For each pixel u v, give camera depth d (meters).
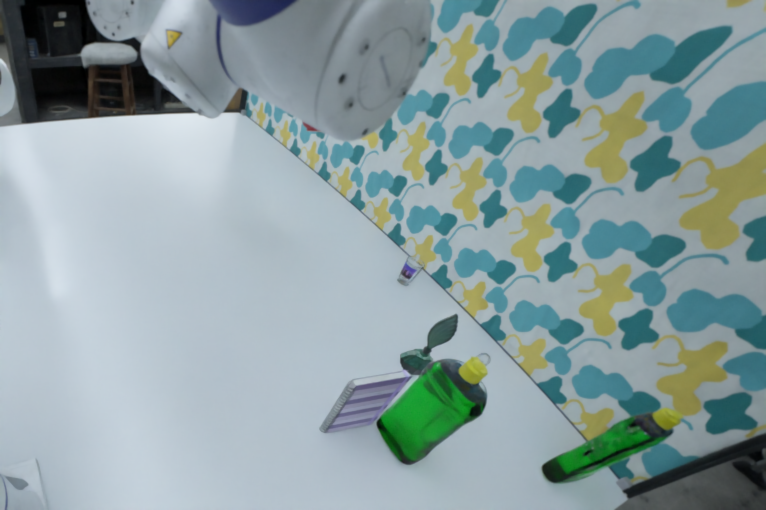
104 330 0.729
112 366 0.684
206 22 0.266
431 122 0.801
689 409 0.535
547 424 0.716
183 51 0.285
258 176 1.145
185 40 0.280
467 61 0.680
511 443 0.680
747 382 0.463
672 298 0.519
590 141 0.551
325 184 1.166
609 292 0.600
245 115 1.445
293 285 0.858
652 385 0.576
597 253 0.599
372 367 0.745
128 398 0.650
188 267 0.857
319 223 1.024
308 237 0.977
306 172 1.200
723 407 0.494
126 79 2.133
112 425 0.620
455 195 0.813
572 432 0.713
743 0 0.390
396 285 0.904
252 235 0.954
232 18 0.195
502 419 0.709
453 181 0.805
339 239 0.989
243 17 0.190
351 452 0.635
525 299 0.744
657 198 0.498
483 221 0.774
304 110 0.247
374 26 0.190
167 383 0.675
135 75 3.220
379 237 1.021
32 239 0.867
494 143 0.696
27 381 0.650
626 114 0.497
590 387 0.673
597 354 0.647
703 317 0.490
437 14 0.693
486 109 0.685
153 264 0.851
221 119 1.397
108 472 0.576
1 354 0.677
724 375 0.485
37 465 0.556
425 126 0.818
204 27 0.271
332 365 0.736
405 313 0.849
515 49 0.597
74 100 3.055
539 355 0.750
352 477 0.610
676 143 0.460
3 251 0.836
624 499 0.640
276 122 1.298
